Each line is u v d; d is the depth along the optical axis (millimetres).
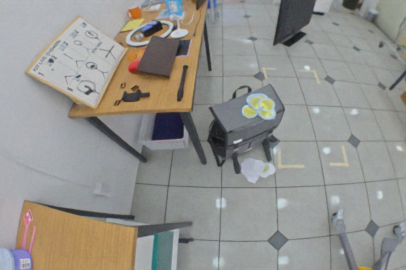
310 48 1915
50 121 584
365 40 2009
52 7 475
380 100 1466
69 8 564
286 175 1243
